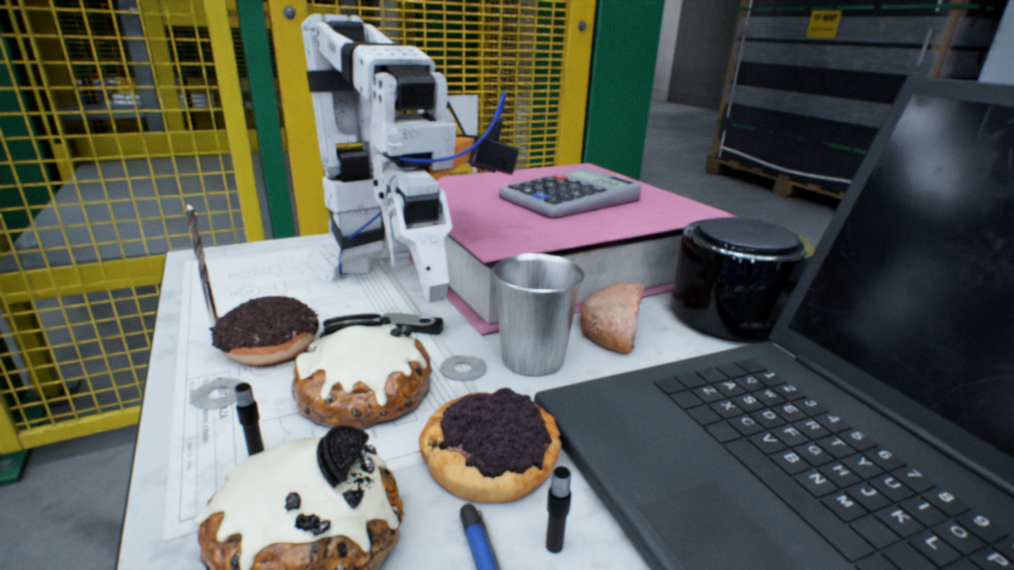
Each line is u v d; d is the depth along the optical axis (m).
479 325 0.513
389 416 0.377
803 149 3.633
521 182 0.656
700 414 0.380
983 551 0.285
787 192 3.778
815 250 0.457
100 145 2.164
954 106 0.383
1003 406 0.335
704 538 0.287
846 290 0.429
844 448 0.353
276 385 0.420
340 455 0.274
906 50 2.991
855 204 0.433
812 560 0.278
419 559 0.289
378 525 0.271
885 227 0.411
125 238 1.443
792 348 0.461
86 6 2.284
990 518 0.307
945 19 2.803
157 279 1.401
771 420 0.377
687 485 0.321
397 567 0.284
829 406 0.396
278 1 1.131
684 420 0.376
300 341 0.443
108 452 1.358
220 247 0.671
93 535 1.141
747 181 4.193
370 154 0.549
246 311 0.452
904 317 0.390
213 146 2.339
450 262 0.571
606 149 1.640
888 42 3.067
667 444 0.353
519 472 0.319
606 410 0.383
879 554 0.281
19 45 1.881
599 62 1.513
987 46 2.951
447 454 0.329
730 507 0.307
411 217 0.429
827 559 0.279
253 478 0.269
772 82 3.765
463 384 0.431
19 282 1.273
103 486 1.260
